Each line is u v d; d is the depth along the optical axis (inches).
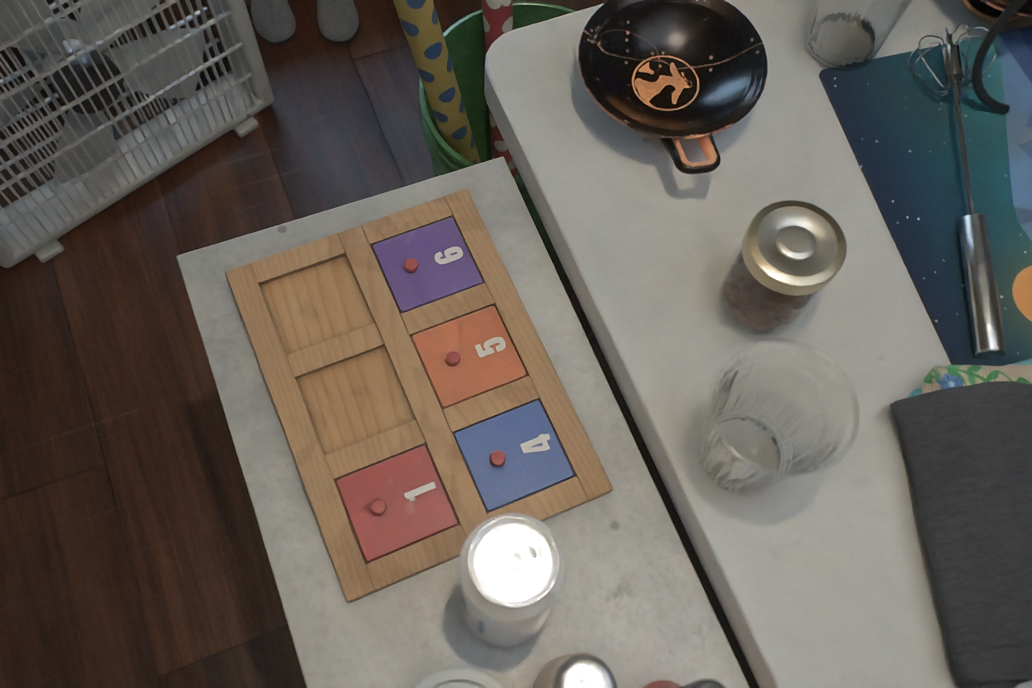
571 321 33.18
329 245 33.56
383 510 29.77
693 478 29.59
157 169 65.20
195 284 33.21
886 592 28.51
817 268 27.90
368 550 29.63
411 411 31.58
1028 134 34.65
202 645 55.09
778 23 36.36
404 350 32.18
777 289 28.11
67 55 55.66
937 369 29.92
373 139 68.32
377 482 30.44
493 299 33.02
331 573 29.68
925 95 35.16
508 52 35.45
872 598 28.43
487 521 24.35
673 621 29.50
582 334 33.01
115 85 57.50
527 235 34.40
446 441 31.03
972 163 34.12
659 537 30.46
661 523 30.63
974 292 31.33
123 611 55.66
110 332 62.08
